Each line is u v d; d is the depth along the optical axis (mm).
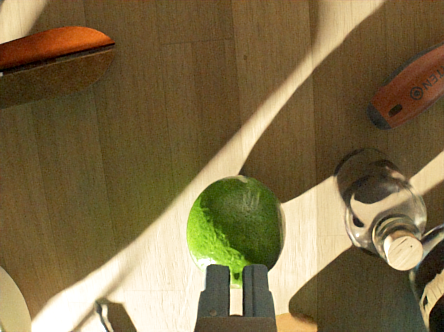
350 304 320
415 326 320
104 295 336
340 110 286
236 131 295
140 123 300
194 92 291
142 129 301
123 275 330
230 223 254
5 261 338
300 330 301
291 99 287
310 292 320
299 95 286
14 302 295
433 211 297
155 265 325
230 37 280
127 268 328
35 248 332
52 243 329
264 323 155
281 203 305
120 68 292
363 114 285
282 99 287
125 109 298
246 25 278
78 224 323
